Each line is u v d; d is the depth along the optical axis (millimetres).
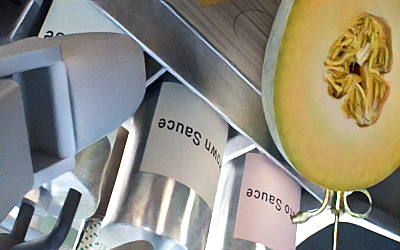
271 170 509
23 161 99
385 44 349
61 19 393
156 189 412
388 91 351
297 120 327
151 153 429
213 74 462
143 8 422
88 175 366
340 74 340
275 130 327
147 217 399
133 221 399
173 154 428
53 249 279
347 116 342
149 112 455
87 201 381
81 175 359
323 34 323
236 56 475
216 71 465
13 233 361
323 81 329
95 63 118
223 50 473
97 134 122
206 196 437
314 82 327
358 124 349
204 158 442
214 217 512
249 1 418
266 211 488
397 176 772
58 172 116
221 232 490
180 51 440
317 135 334
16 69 105
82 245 559
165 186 414
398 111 354
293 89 323
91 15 399
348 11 327
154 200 408
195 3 436
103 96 121
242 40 456
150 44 418
